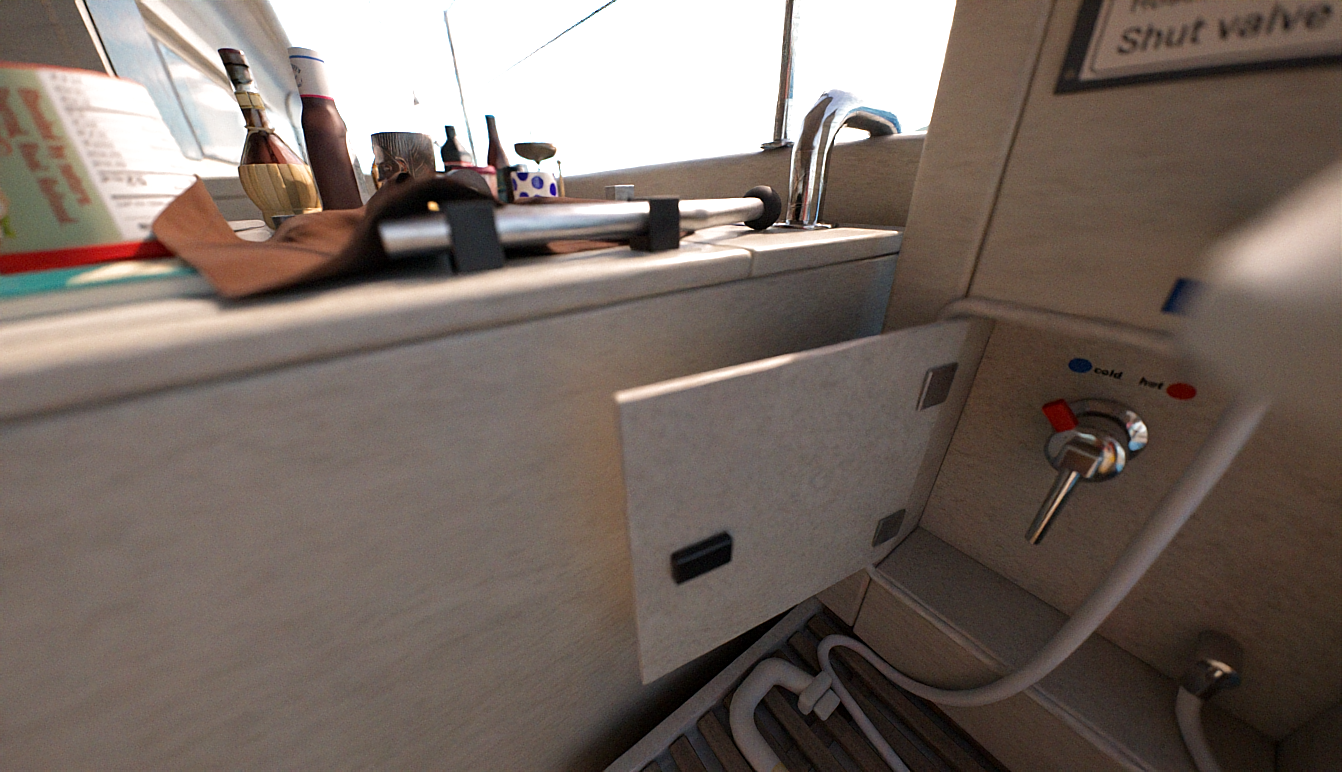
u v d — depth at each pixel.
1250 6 0.158
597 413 0.254
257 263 0.179
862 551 0.376
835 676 0.443
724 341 0.298
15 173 0.190
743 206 0.336
